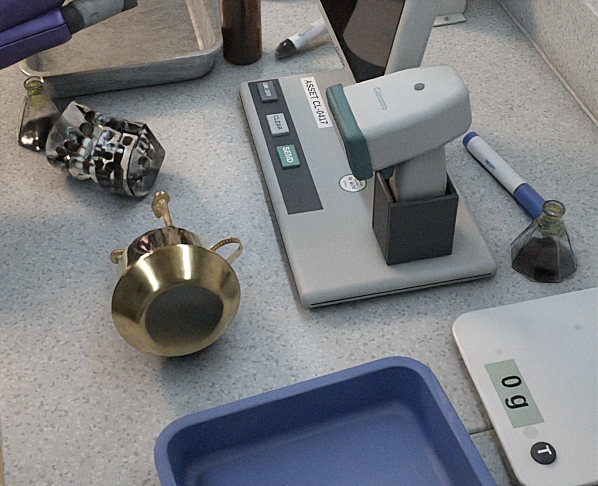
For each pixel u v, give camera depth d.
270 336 0.807
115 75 1.027
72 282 0.850
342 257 0.840
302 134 0.960
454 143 0.985
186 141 0.988
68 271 0.859
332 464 0.718
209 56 1.043
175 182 0.943
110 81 1.032
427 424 0.730
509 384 0.749
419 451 0.725
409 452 0.725
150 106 1.029
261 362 0.788
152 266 0.734
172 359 0.790
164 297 0.733
